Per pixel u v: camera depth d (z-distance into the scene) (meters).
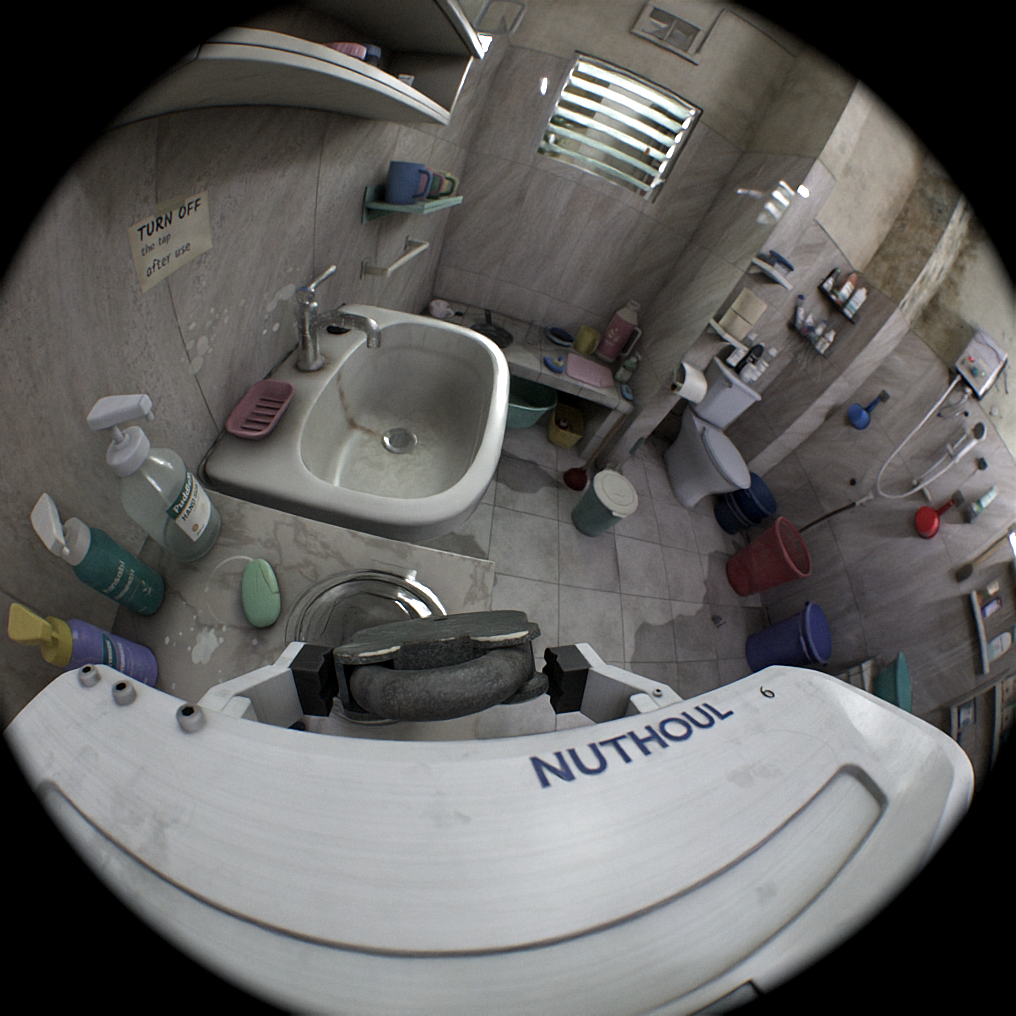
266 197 0.203
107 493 0.145
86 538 0.098
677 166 0.762
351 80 0.081
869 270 0.704
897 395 0.811
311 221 0.318
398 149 0.403
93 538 0.107
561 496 1.556
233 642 0.205
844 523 1.157
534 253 1.247
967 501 0.395
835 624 1.072
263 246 0.254
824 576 1.225
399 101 0.153
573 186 0.949
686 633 1.342
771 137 0.399
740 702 0.052
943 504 0.544
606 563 1.422
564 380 1.321
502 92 0.579
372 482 0.514
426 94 0.227
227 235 0.186
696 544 1.693
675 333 1.157
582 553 1.412
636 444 1.421
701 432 1.659
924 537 0.642
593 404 1.686
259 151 0.138
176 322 0.181
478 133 0.757
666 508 1.770
